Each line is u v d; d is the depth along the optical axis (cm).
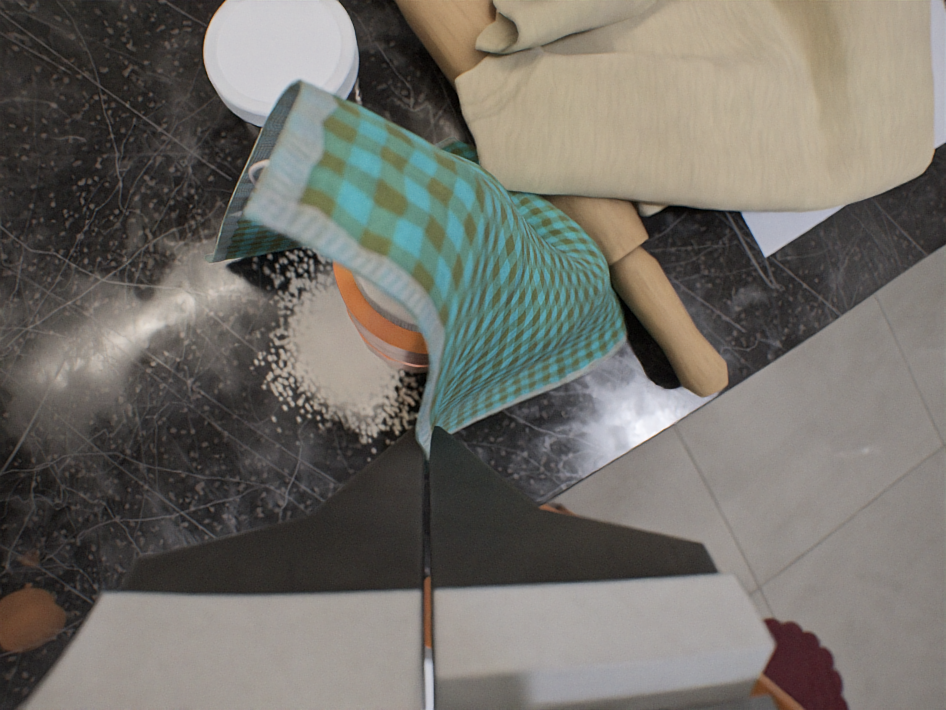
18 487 26.6
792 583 125.2
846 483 127.1
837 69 27.5
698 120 26.6
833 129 28.5
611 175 25.1
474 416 28.7
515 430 29.8
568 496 118.5
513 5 24.8
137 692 5.3
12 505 26.5
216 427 27.9
